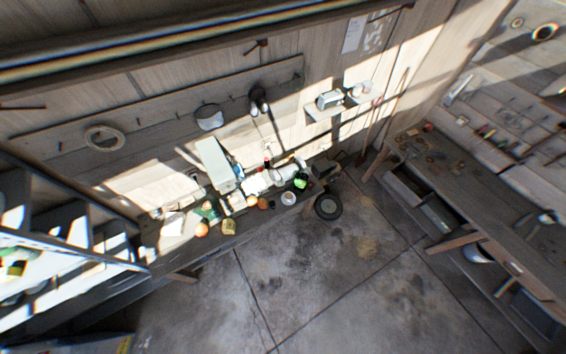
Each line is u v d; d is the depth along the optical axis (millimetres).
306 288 2091
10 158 877
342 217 2509
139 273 1653
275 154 1975
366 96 1729
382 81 1960
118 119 992
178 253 1496
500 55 1547
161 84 989
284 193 1699
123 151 1130
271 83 1292
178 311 1957
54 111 858
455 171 1872
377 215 2536
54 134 904
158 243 1530
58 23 685
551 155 1535
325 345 1854
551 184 1599
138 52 686
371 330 1923
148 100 996
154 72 936
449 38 1783
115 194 1329
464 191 1800
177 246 1522
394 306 2031
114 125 1004
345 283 2126
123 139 1026
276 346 1841
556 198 1608
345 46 1391
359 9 954
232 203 1521
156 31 683
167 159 1329
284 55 1212
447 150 2046
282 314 1969
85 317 1806
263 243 2316
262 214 1674
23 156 923
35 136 874
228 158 1343
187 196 1740
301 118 1754
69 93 838
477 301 2075
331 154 2647
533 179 1678
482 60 1644
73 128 924
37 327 1452
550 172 1577
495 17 1502
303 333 1896
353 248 2316
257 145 1727
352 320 1959
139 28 753
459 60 1786
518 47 1454
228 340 1853
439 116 2099
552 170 1563
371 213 2548
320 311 1990
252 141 1624
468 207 1719
